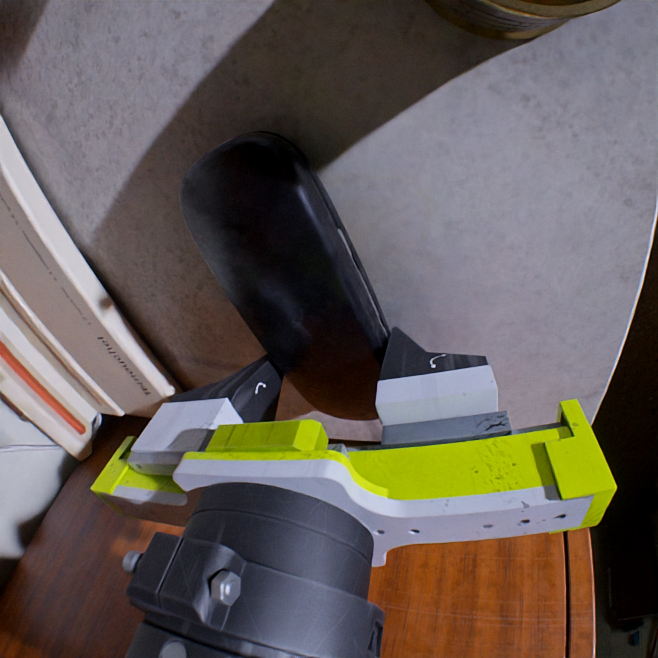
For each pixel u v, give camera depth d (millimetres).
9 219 166
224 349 231
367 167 125
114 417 428
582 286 132
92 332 226
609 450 1554
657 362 1097
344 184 133
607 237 114
